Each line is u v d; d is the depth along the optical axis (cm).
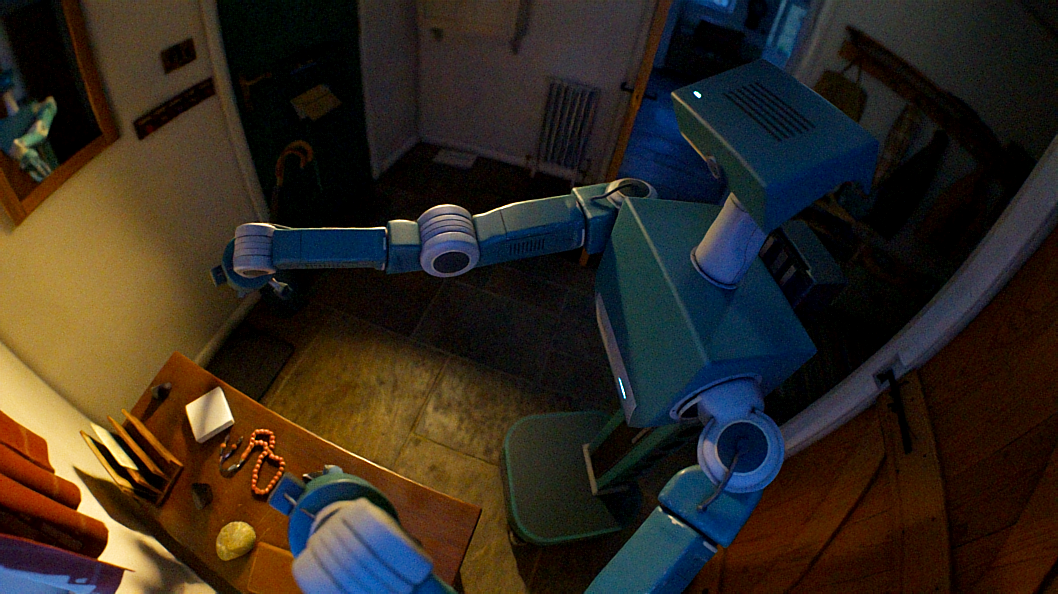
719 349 38.3
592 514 112.5
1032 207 27.2
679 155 343.9
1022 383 28.1
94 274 86.3
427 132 290.5
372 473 64.5
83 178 72.6
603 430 112.7
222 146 127.9
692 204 56.4
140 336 112.4
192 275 133.8
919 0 99.6
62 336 76.0
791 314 43.4
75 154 65.5
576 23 200.7
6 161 42.8
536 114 254.0
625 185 62.4
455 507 62.7
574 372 176.7
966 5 81.3
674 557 33.1
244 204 152.0
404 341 176.6
